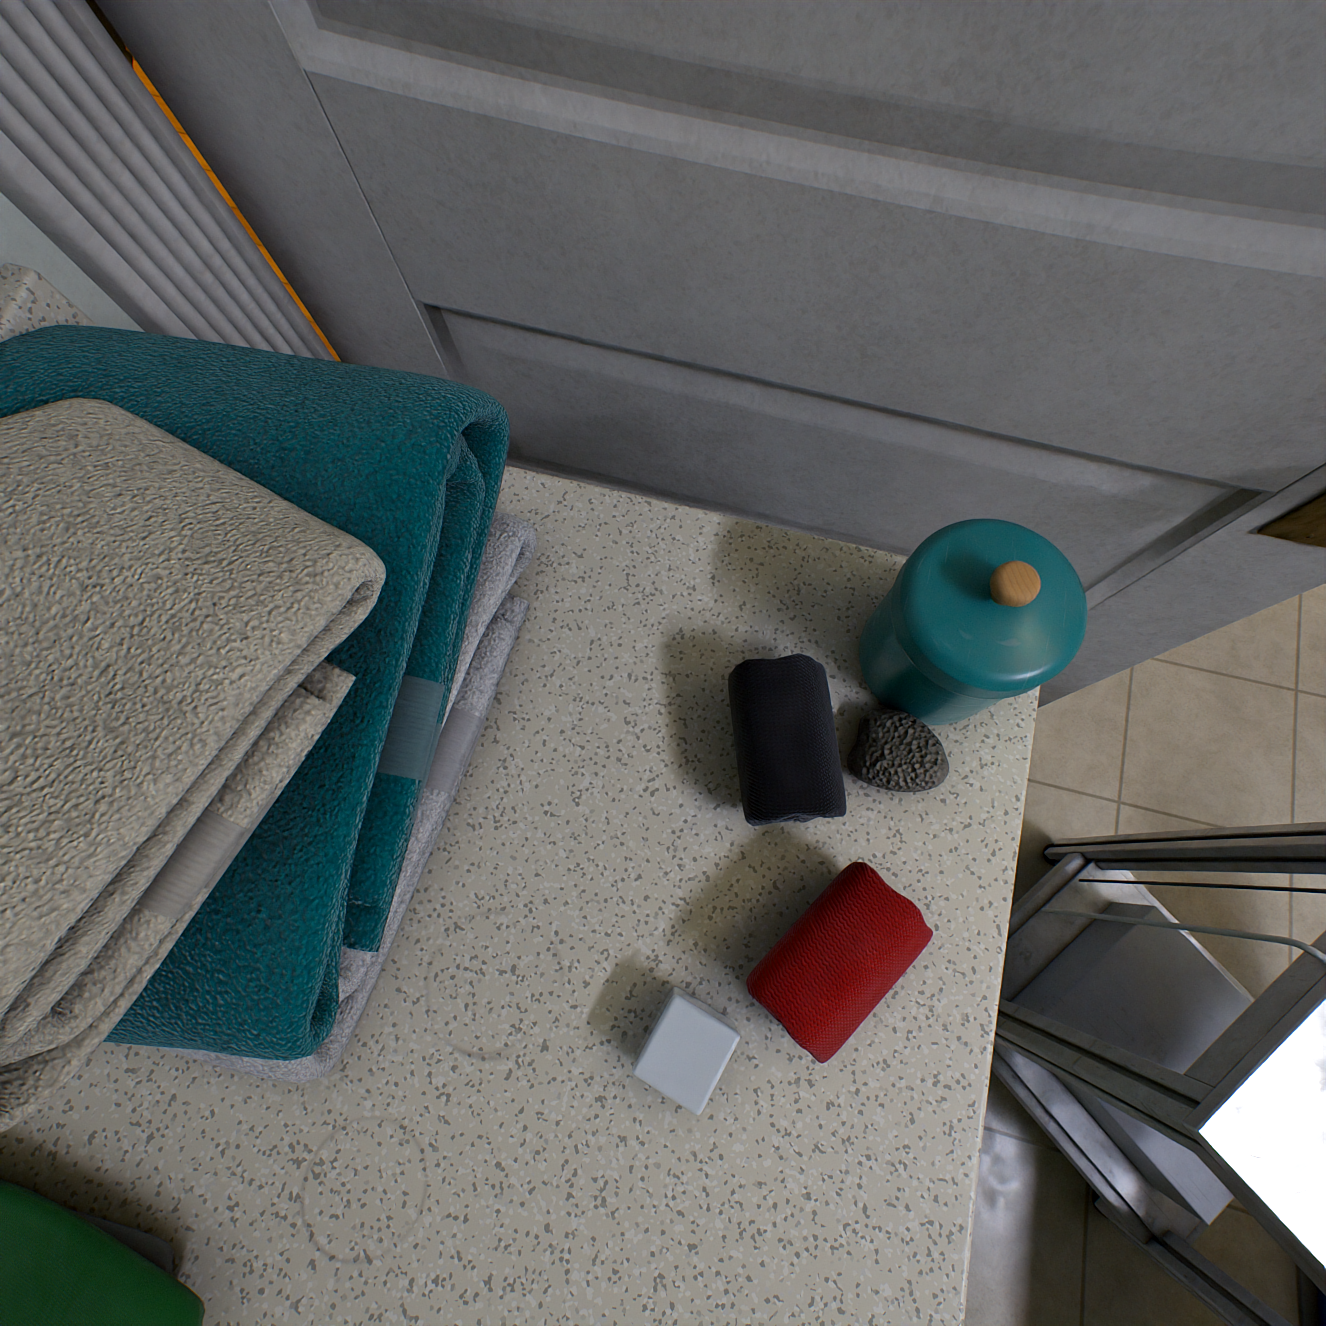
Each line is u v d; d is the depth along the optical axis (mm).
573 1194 355
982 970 381
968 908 390
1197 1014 980
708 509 771
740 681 376
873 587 439
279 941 271
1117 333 418
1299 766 1317
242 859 275
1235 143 323
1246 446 475
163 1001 276
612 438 677
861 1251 349
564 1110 365
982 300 421
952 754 412
